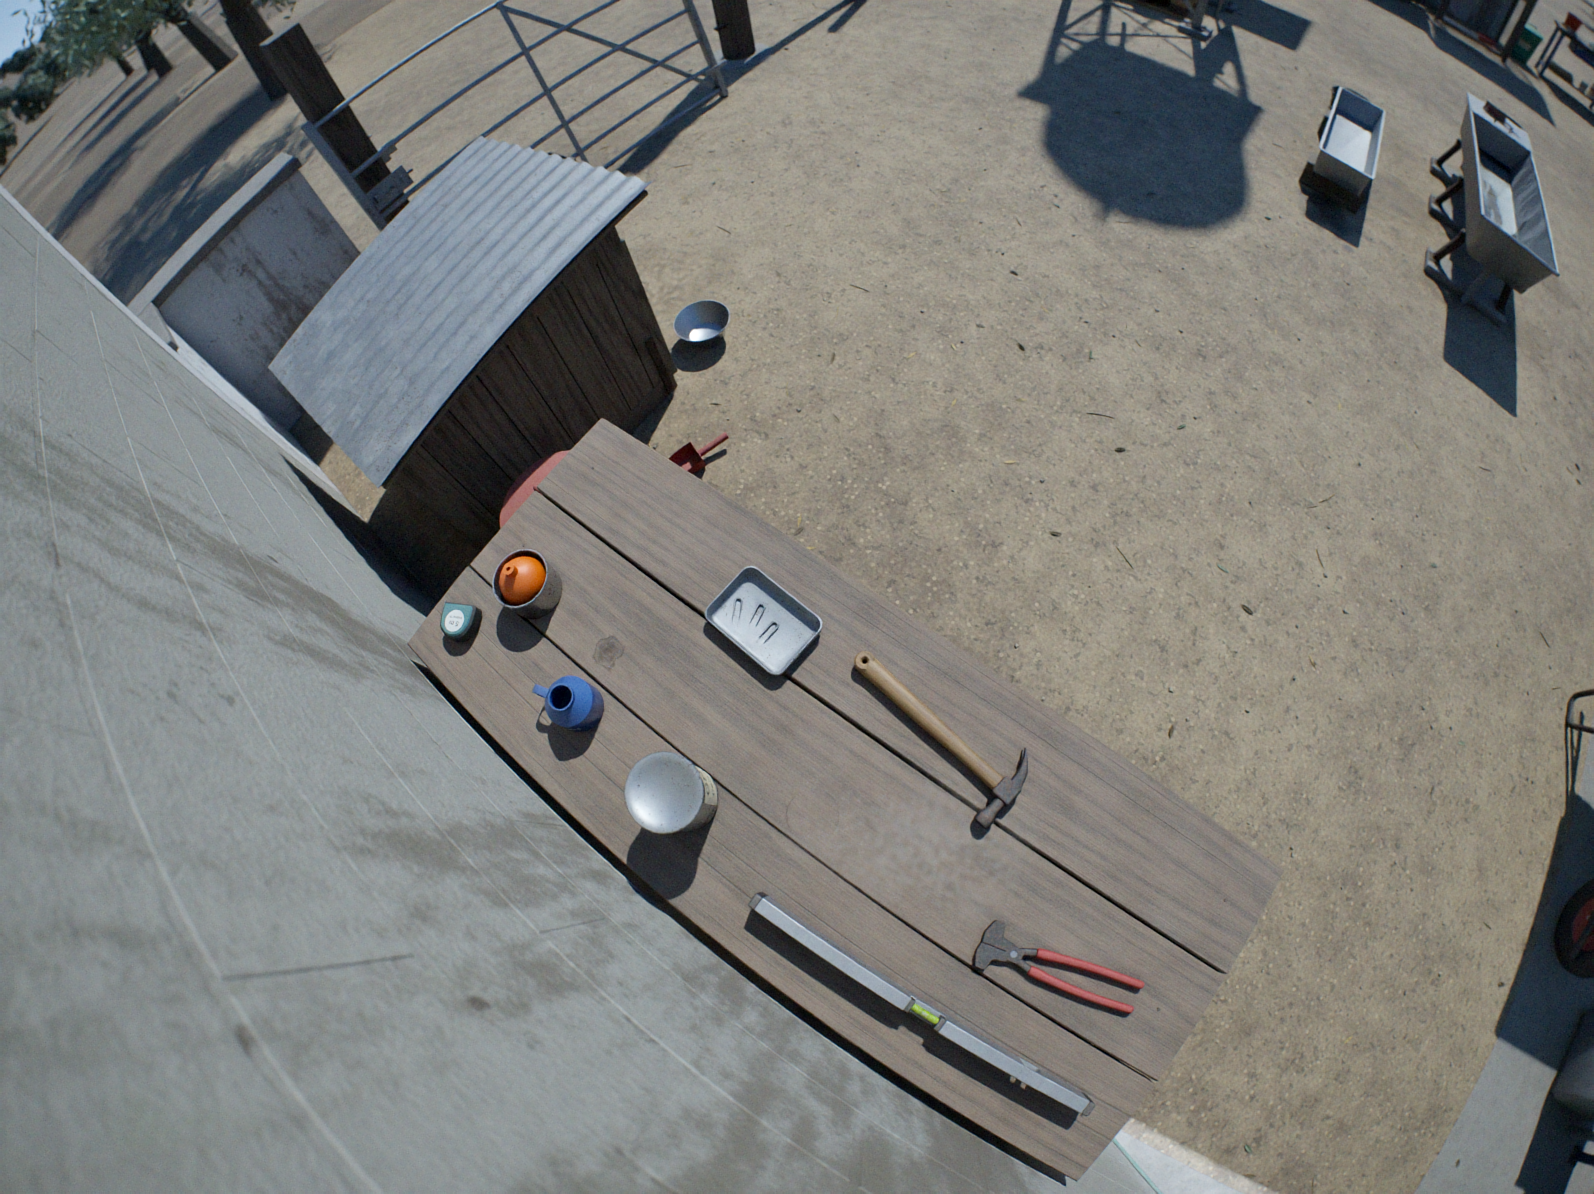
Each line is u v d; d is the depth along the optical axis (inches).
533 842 33.32
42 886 6.74
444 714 41.62
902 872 37.28
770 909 35.39
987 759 39.17
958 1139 29.88
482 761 39.24
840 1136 23.00
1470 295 85.52
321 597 40.14
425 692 42.45
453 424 63.15
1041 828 37.34
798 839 38.55
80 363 27.26
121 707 13.05
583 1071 16.98
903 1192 20.55
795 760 40.28
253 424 72.17
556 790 40.83
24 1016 4.58
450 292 62.77
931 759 39.52
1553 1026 44.99
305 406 62.86
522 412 70.54
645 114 123.37
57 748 9.54
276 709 22.03
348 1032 11.25
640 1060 19.93
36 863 6.95
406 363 61.58
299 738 21.86
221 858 12.54
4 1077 3.49
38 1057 4.30
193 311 72.49
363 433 59.60
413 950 16.48
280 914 12.84
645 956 29.72
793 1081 26.09
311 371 64.86
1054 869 36.37
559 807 43.37
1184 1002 32.34
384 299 65.56
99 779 10.32
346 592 47.13
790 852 38.31
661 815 35.03
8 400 16.01
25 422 16.69
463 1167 9.96
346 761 23.83
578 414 78.60
